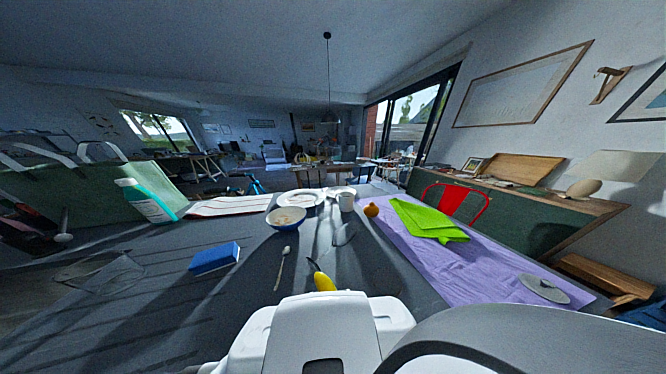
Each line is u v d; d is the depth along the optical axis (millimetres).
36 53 1956
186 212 616
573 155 1088
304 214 528
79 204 475
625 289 855
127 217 540
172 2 1232
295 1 1229
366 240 448
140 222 550
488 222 1355
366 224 530
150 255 395
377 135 4993
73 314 263
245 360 108
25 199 435
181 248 419
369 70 2505
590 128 1008
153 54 1994
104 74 2539
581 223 887
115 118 3501
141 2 1231
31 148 375
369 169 2068
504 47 1341
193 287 309
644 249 903
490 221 1338
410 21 1448
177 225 530
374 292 298
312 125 7519
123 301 284
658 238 861
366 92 3731
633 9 831
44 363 206
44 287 409
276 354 68
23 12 1322
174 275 337
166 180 613
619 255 981
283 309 80
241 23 1462
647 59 818
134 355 213
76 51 1916
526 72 1233
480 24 1477
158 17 1384
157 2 1232
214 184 3483
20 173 397
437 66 1953
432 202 1935
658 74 792
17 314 422
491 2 1248
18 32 1569
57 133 2621
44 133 2273
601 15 916
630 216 927
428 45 1829
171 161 3675
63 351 217
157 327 244
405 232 483
